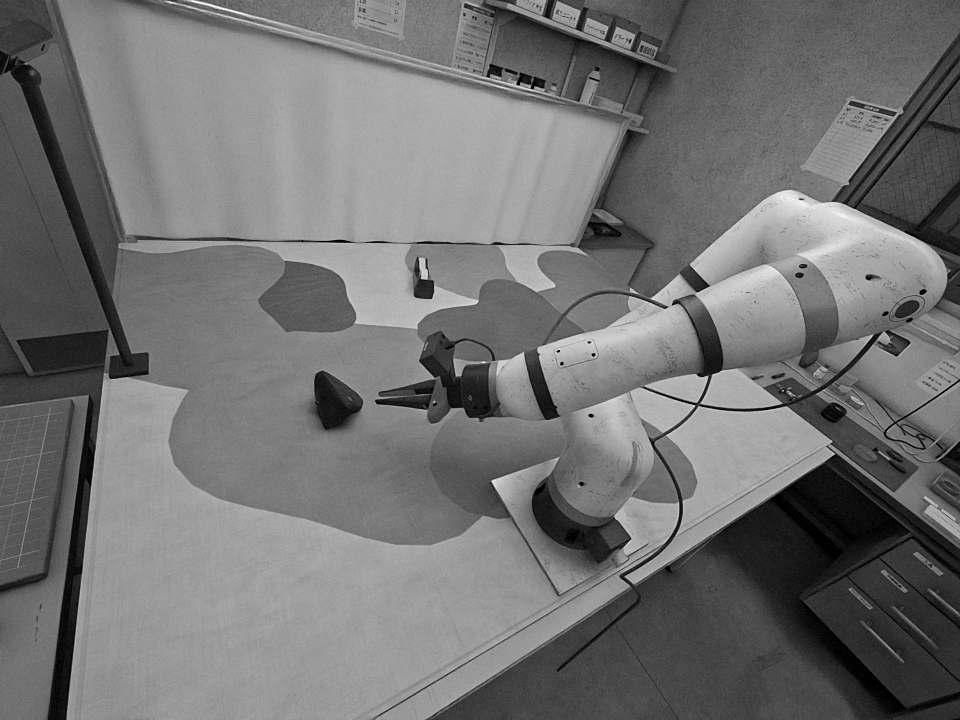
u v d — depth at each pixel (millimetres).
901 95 1677
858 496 1987
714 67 2246
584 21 1945
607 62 2329
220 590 578
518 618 649
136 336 892
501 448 911
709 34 2243
